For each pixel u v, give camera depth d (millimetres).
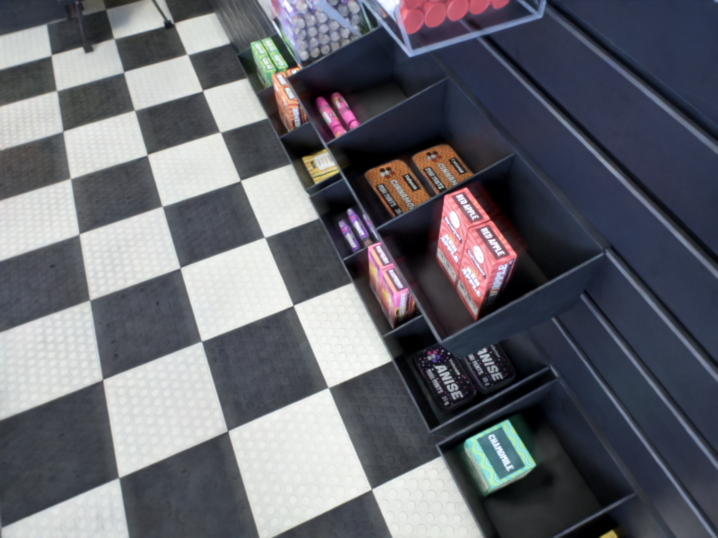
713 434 432
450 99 646
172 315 1648
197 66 2396
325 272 1724
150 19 2637
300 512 1311
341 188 906
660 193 395
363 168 691
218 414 1462
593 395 587
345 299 1663
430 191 646
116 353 1578
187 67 2394
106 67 2415
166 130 2150
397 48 738
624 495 594
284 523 1298
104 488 1357
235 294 1686
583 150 458
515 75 512
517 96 520
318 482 1351
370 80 773
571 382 622
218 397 1490
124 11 2690
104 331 1623
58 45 2532
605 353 536
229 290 1695
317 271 1727
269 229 1835
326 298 1667
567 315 578
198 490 1348
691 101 343
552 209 527
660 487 529
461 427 708
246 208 1894
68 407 1486
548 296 501
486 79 561
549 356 651
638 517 583
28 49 2521
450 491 1329
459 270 551
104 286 1719
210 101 2248
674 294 418
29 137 2153
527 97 505
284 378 1517
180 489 1351
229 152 2064
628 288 467
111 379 1531
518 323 525
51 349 1592
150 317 1647
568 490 668
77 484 1365
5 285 1733
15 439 1437
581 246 504
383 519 1297
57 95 2307
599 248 480
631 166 412
